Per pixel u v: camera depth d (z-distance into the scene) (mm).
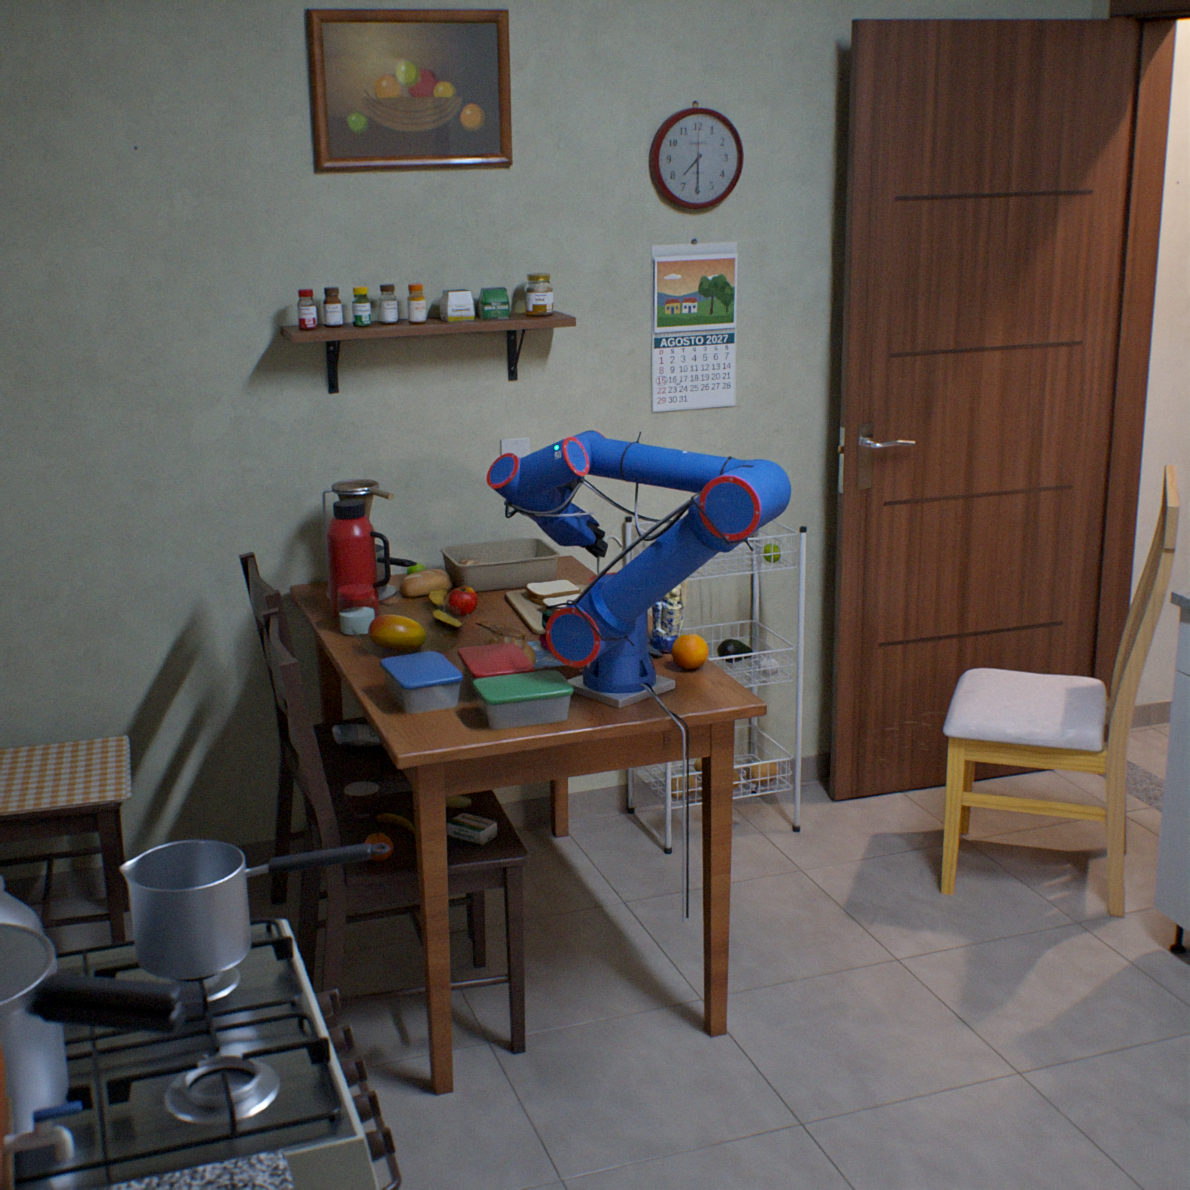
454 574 4000
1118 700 3777
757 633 4526
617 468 3128
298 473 4017
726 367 4319
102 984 1637
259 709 4142
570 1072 3324
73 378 3784
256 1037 1911
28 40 3569
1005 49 4141
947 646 4561
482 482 4182
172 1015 1624
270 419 3960
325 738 3901
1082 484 4553
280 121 3788
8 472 3790
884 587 4450
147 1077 1772
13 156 3620
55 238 3692
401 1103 3230
